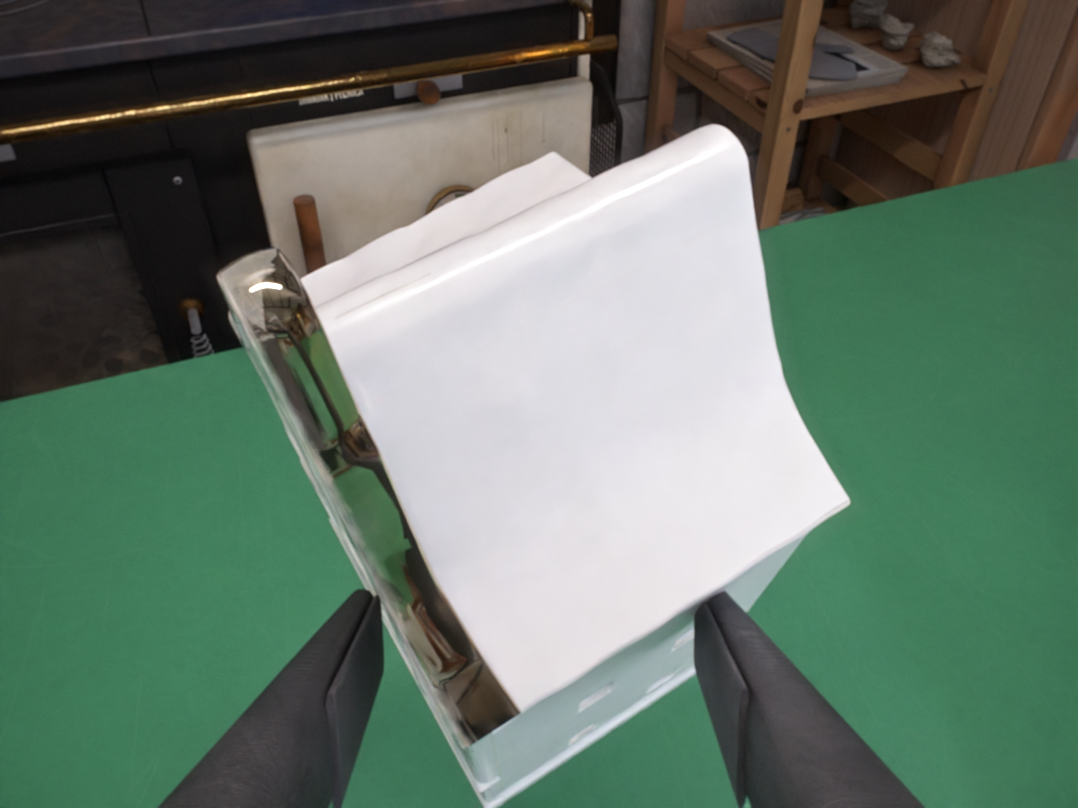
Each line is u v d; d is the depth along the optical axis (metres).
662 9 1.652
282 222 0.950
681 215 0.115
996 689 0.343
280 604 0.372
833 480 0.134
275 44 0.867
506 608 0.122
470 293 0.105
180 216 0.903
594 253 0.111
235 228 0.966
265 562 0.388
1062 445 0.445
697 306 0.122
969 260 0.573
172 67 0.843
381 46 0.908
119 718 0.333
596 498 0.125
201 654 0.354
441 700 0.117
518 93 0.971
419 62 0.933
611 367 0.119
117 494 0.418
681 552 0.128
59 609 0.370
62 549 0.394
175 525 0.404
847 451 0.441
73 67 0.798
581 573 0.125
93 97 0.832
